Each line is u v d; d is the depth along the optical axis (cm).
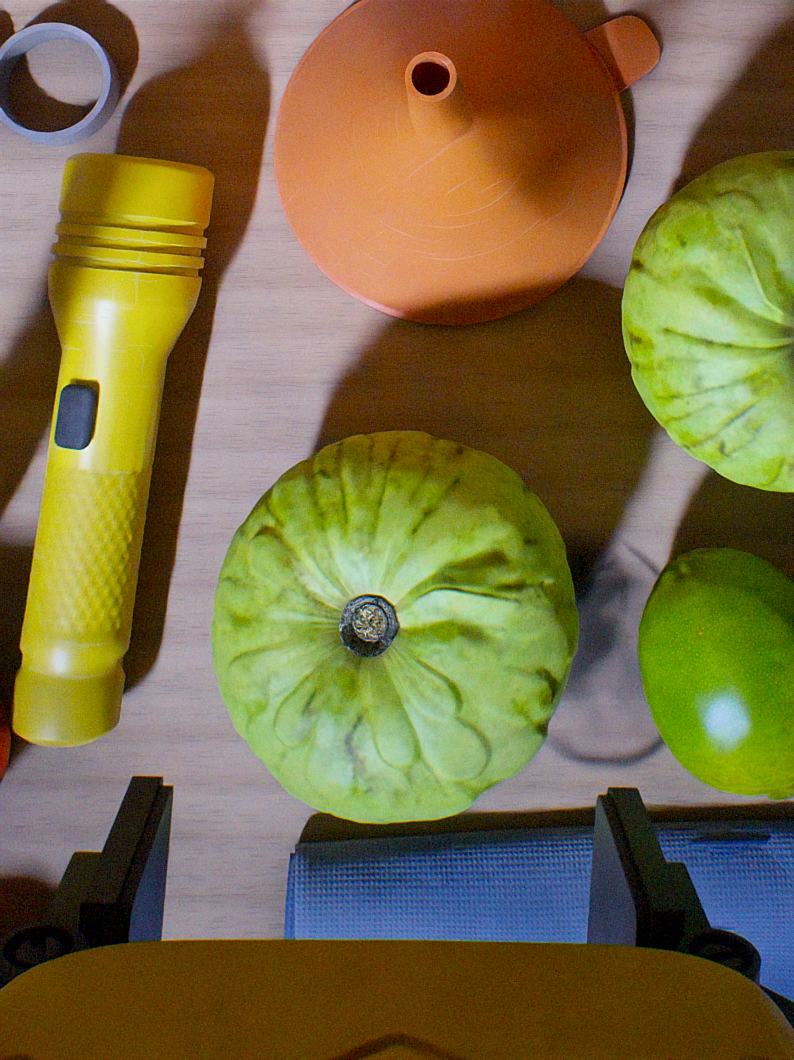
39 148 41.5
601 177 40.8
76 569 36.1
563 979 15.5
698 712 34.5
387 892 36.4
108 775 38.0
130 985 14.9
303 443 40.2
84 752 38.1
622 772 38.9
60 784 37.9
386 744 31.2
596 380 41.1
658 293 35.0
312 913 35.9
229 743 38.4
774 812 38.9
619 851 20.9
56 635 35.7
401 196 37.1
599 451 40.7
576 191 39.8
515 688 31.8
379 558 32.5
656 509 40.4
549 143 38.4
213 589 39.2
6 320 40.4
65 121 41.7
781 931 37.2
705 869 37.4
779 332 34.3
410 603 32.2
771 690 34.2
